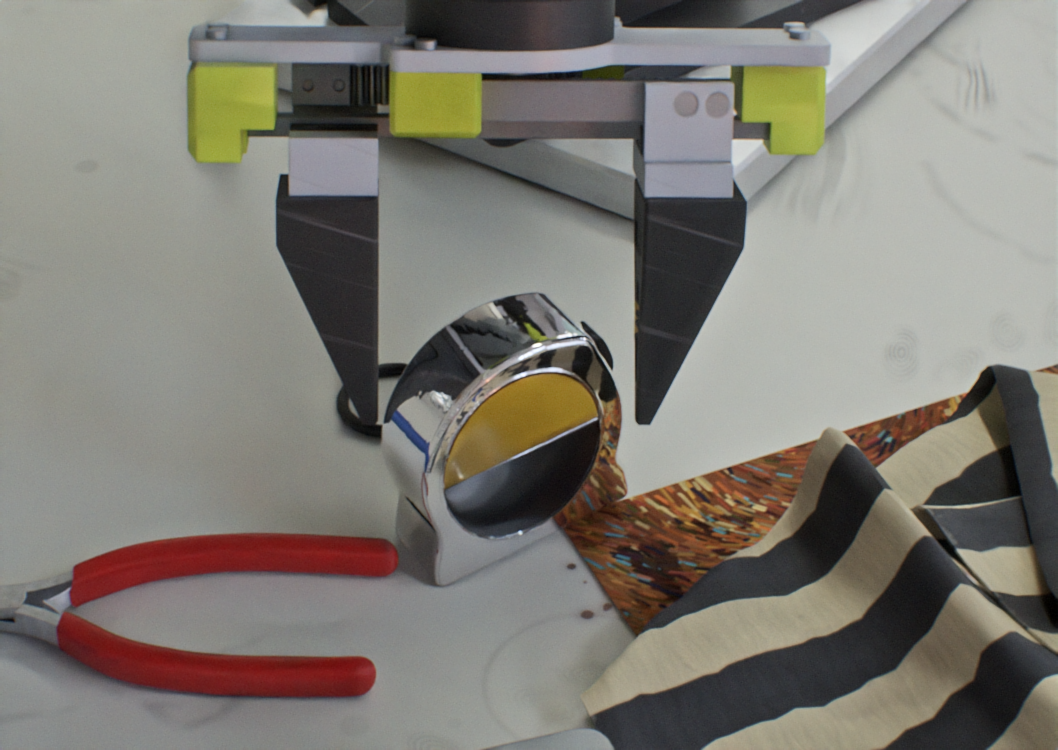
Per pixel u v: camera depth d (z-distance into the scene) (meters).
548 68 0.768
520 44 0.766
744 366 0.882
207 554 0.811
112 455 0.860
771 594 0.788
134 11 1.054
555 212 0.948
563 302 0.910
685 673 0.767
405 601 0.807
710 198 0.783
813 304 0.905
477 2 0.765
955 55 1.012
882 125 0.980
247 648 0.794
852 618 0.778
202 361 0.893
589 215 0.946
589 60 0.774
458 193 0.958
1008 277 0.912
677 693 0.764
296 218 0.775
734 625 0.776
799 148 0.796
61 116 1.002
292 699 0.778
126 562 0.808
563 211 0.948
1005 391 0.839
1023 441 0.824
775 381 0.876
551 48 0.769
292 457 0.856
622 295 0.912
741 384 0.875
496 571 0.815
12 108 1.007
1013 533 0.802
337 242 0.779
